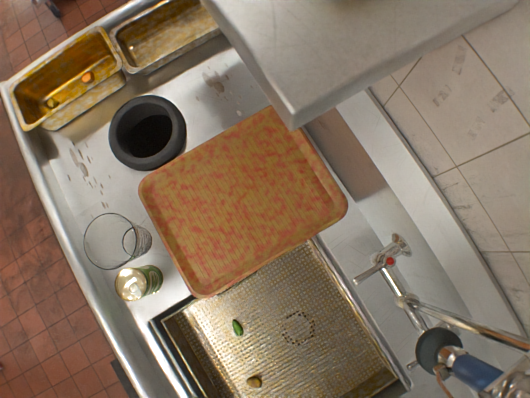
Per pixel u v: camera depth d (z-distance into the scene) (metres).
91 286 0.711
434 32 0.195
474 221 0.466
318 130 0.736
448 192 0.492
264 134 0.807
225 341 0.876
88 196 0.808
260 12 0.200
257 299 0.890
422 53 0.217
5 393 1.544
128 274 0.670
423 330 0.612
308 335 0.872
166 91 0.845
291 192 0.783
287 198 0.781
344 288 0.759
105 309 0.707
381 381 0.795
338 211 0.764
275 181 0.788
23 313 1.612
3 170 1.739
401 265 0.726
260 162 0.796
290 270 0.899
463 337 0.600
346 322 0.874
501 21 0.253
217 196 0.786
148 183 0.785
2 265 1.655
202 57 0.857
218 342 0.875
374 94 0.534
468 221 0.481
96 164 0.820
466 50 0.311
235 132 0.799
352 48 0.194
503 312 0.479
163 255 0.780
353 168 0.668
